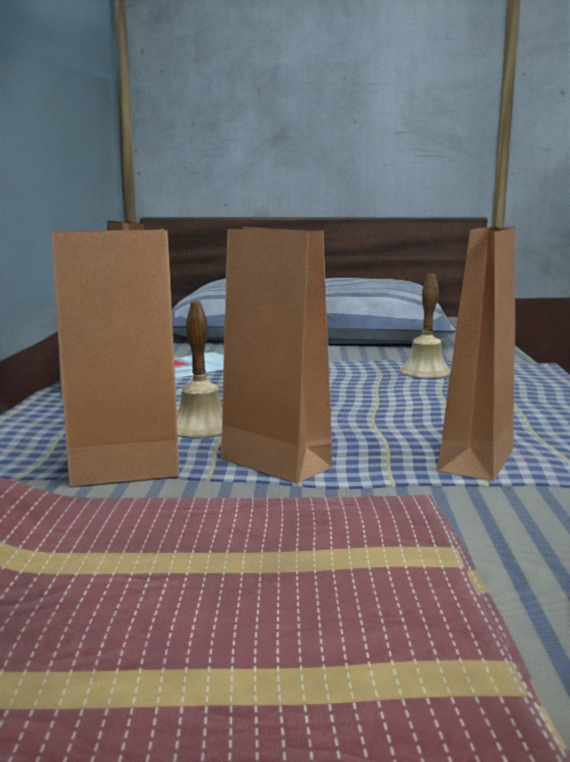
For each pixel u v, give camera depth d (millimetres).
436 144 1704
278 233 718
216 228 1728
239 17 1656
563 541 625
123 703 419
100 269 707
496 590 549
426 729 396
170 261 1753
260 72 1683
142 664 454
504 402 779
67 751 384
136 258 714
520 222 1739
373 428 918
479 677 437
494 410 733
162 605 518
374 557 580
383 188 1734
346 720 405
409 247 1718
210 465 795
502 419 775
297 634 484
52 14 1334
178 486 741
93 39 1578
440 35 1646
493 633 481
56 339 1372
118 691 429
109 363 725
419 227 1706
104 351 722
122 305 719
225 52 1676
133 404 738
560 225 1736
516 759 374
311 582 548
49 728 400
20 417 963
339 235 1719
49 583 547
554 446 853
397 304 1369
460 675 439
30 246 1243
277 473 760
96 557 585
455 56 1655
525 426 925
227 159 1734
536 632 497
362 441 871
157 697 424
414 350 1177
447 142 1702
